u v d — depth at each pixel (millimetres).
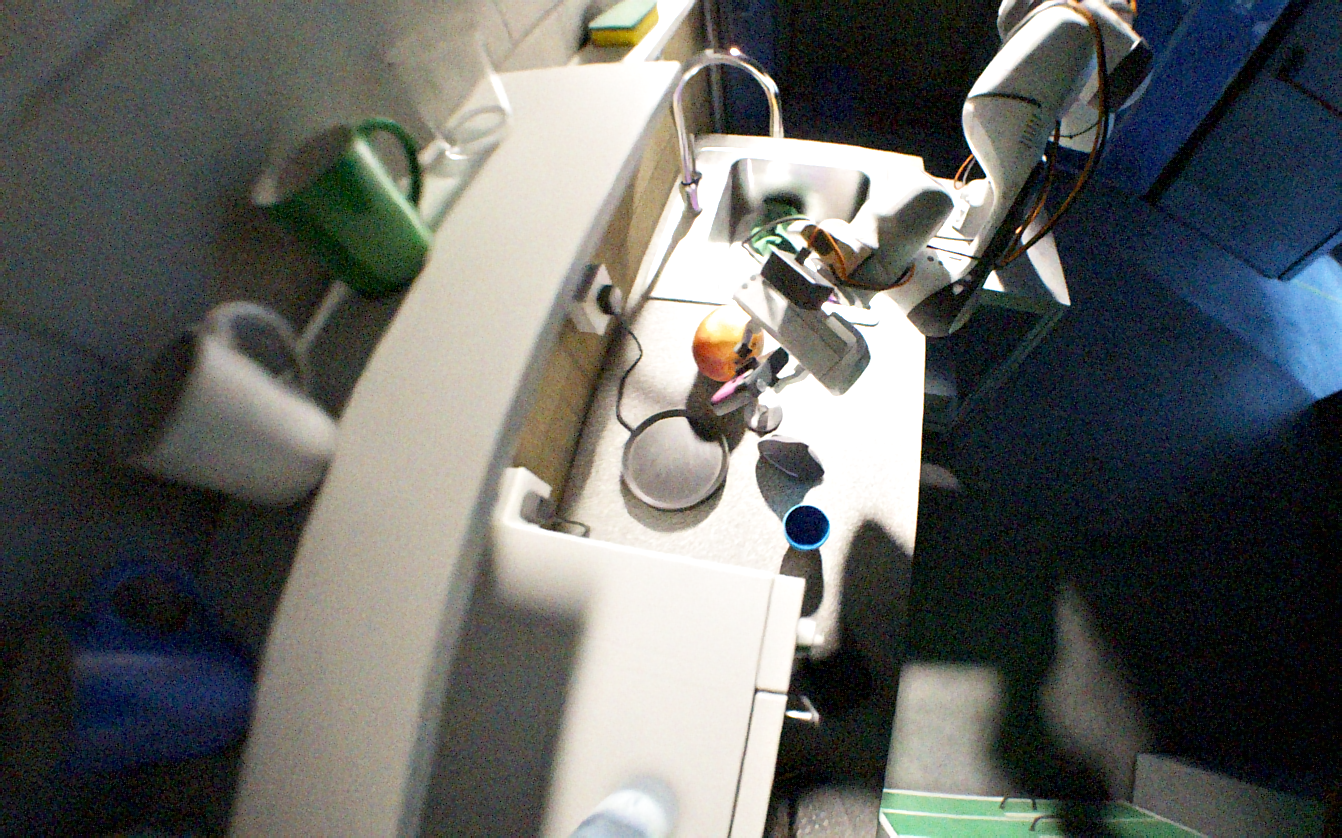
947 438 1677
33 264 101
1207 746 1333
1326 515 1589
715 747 391
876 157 1005
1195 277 2028
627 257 833
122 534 163
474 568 231
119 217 133
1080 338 1885
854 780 610
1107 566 1568
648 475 742
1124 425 1747
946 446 1729
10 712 102
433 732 203
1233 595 1505
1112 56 377
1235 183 1786
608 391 810
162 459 142
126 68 110
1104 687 1433
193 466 156
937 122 2317
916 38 2013
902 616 681
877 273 483
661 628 425
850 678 655
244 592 210
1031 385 1809
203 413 150
